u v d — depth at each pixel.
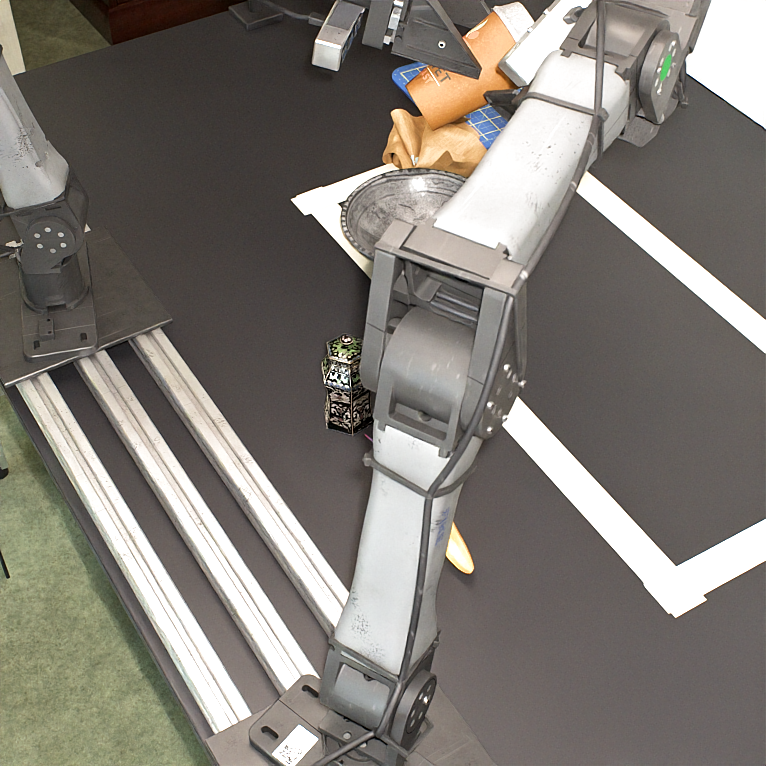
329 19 1.130
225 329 1.398
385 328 0.764
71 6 3.267
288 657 1.080
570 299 1.431
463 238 0.740
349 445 1.280
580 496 1.233
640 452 1.272
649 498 1.231
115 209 1.546
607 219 1.530
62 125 1.670
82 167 1.606
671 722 1.064
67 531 2.091
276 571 1.172
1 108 1.175
